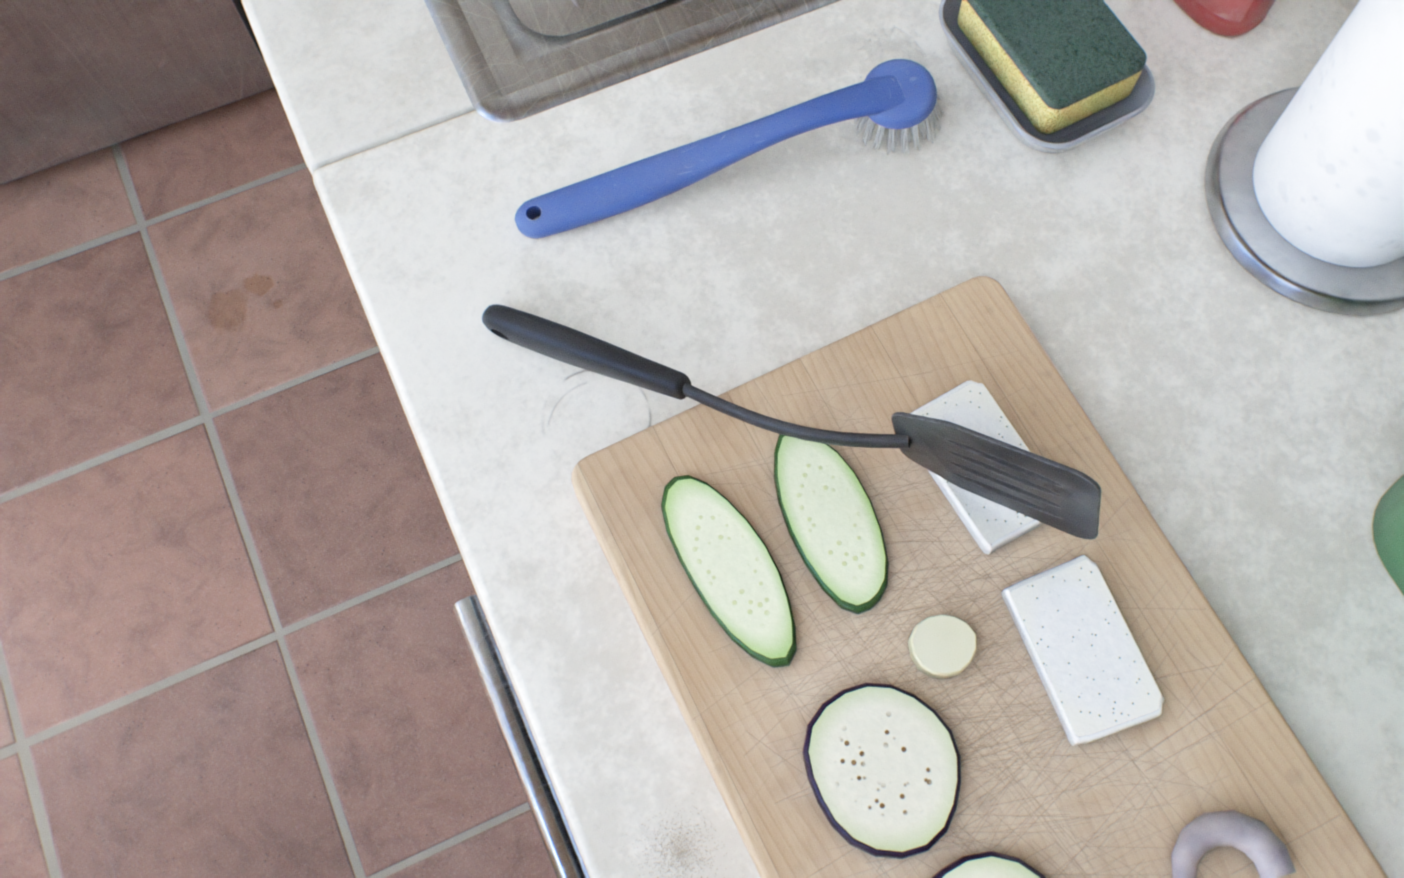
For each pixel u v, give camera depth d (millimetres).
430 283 712
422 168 739
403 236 723
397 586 1588
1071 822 588
